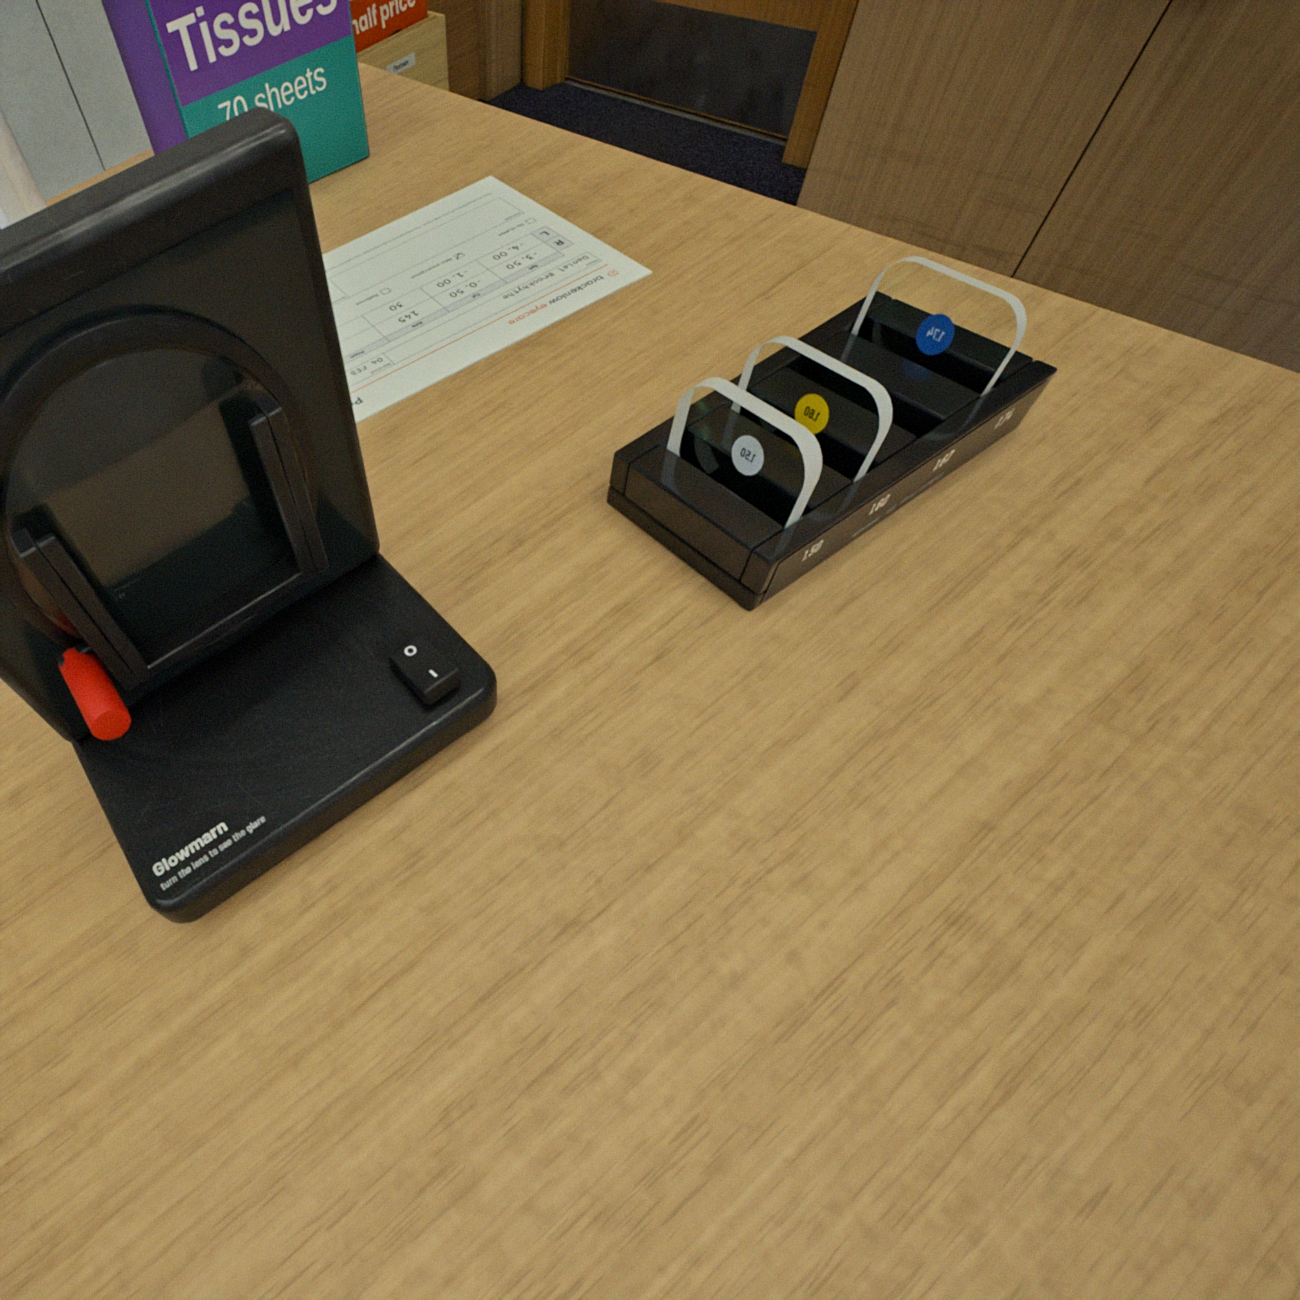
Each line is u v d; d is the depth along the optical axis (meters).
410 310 0.346
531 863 0.201
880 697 0.208
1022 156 1.094
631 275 0.330
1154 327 0.263
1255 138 0.912
